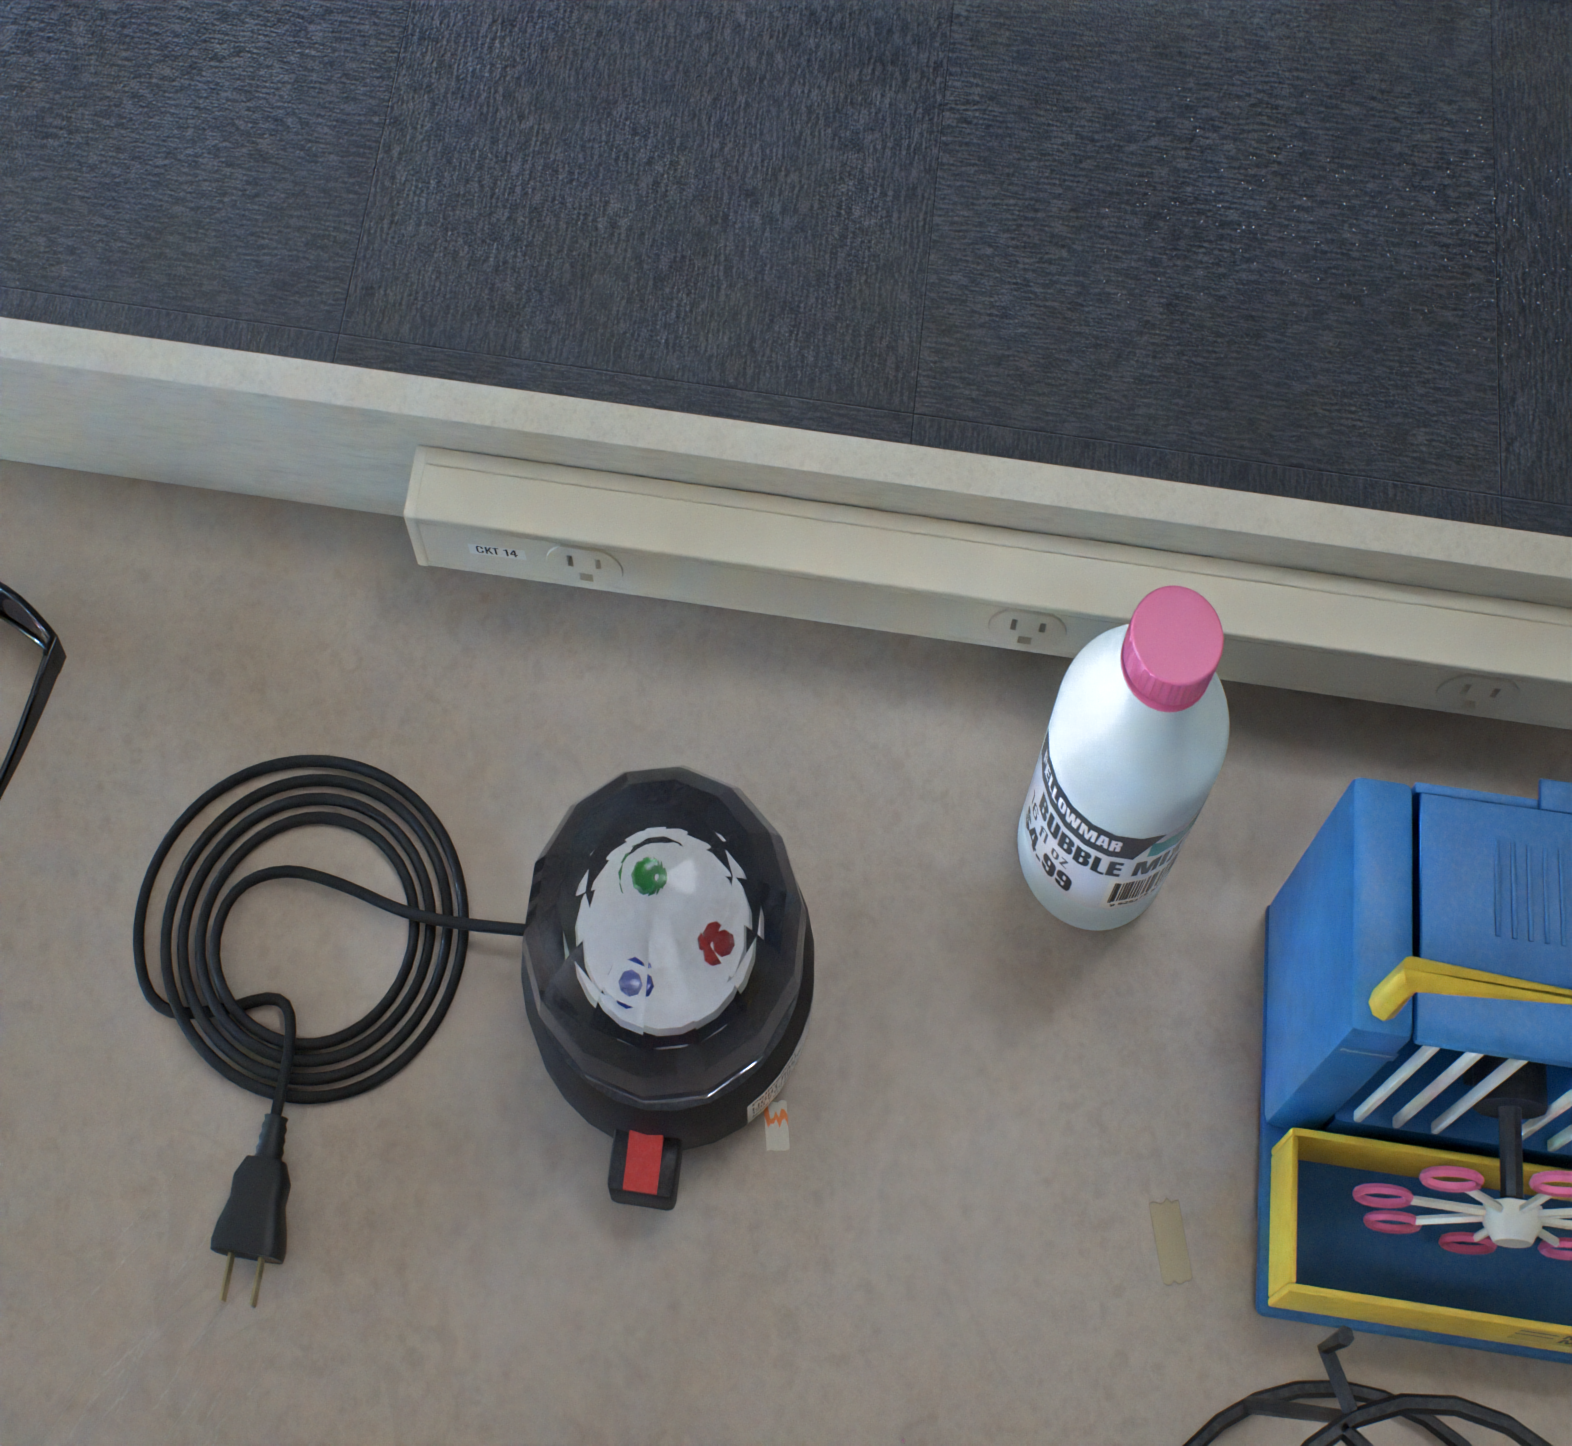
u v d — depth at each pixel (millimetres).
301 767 864
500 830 857
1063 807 762
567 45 2122
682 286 2019
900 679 884
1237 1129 817
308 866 850
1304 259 2042
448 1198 802
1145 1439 774
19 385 854
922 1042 827
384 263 2023
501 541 844
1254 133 2096
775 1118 815
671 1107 765
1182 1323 789
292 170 2061
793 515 839
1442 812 712
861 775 868
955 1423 775
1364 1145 771
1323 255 2044
